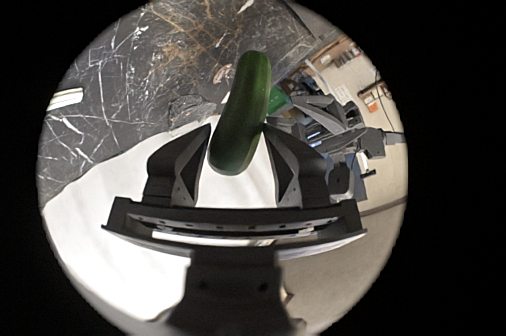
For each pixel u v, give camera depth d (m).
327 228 0.073
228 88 0.541
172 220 0.066
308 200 0.065
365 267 0.507
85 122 0.215
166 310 0.363
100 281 0.280
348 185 0.160
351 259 0.712
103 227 0.056
